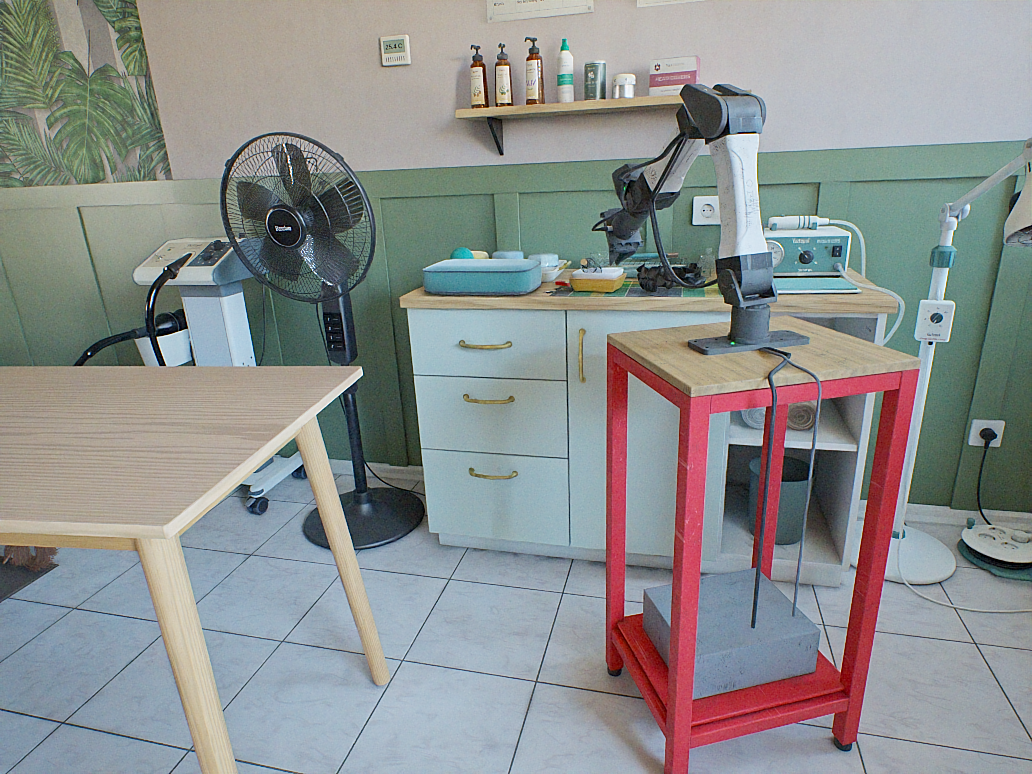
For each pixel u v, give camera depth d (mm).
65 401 1137
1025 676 1420
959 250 1775
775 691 1219
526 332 1653
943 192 1740
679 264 1916
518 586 1803
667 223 1933
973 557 1821
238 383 1194
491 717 1376
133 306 2645
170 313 2224
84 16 2280
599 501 1761
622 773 1236
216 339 2196
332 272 1836
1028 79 1616
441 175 2055
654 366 1036
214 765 888
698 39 1765
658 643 1320
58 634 1692
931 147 1705
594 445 1709
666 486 1697
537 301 1598
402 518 2125
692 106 1082
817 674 1255
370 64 2006
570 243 2034
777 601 1311
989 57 1621
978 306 1809
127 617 1749
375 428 2445
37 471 859
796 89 1746
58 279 2696
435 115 2007
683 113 1121
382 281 2227
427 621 1679
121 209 2506
